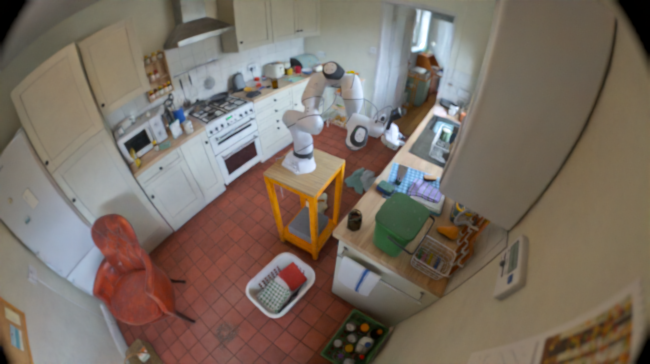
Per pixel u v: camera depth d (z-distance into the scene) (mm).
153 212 1712
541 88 259
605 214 130
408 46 2880
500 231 582
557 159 307
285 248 2008
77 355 484
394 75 2967
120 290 1105
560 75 206
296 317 1581
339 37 2550
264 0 1698
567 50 159
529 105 303
